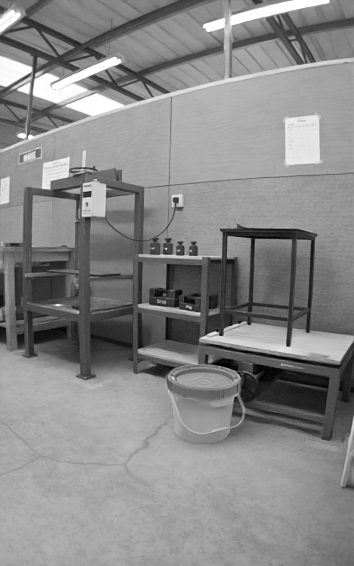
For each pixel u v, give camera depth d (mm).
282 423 1650
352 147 1844
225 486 1164
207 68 4937
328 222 1963
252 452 1393
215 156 2342
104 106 6504
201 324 2030
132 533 918
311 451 1380
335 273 1961
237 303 2327
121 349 2913
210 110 2334
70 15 3531
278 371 2013
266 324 2222
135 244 2549
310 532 906
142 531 929
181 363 2131
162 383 2184
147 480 1193
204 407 1440
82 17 3579
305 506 1032
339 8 3176
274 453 1380
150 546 868
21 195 3670
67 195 2754
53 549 820
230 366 2339
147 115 2641
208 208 2401
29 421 1576
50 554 800
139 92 5926
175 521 980
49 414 1670
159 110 2574
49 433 1483
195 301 2088
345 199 1897
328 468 1245
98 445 1419
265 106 2113
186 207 2498
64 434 1488
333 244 1956
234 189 2283
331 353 1533
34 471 1187
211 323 2446
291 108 2020
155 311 2214
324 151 1937
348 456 1099
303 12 3338
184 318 2097
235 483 1181
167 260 2139
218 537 909
